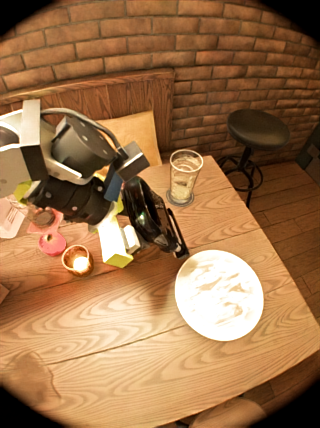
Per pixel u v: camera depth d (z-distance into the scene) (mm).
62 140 203
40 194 220
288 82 1192
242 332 426
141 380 388
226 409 557
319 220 1533
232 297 483
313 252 1370
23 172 190
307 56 1060
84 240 572
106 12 698
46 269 520
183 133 1312
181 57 929
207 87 1096
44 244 500
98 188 269
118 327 447
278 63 1068
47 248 498
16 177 192
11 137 202
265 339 433
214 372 397
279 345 424
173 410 355
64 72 837
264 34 911
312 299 1180
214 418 542
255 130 1018
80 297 483
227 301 478
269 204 1614
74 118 213
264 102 1280
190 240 579
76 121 212
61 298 479
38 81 830
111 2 670
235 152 1606
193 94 1111
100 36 770
